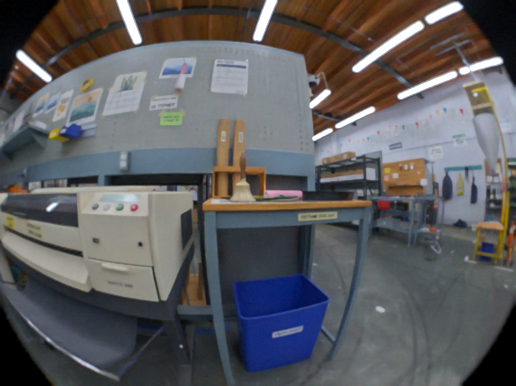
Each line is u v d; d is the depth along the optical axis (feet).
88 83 2.035
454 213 9.122
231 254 3.274
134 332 1.046
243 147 2.690
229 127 2.897
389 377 0.993
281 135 3.122
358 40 8.090
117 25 4.362
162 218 1.061
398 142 16.477
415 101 12.439
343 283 4.807
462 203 8.148
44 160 1.775
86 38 3.621
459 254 3.945
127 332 1.011
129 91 2.378
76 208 0.774
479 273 1.834
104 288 0.778
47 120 1.679
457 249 4.498
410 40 5.091
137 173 2.532
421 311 2.253
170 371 1.542
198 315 2.800
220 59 2.799
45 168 1.803
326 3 5.337
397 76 9.787
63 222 0.703
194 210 14.306
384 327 2.340
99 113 2.234
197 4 5.633
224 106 2.863
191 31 8.201
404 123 14.975
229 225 1.505
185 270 1.682
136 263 0.871
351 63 11.257
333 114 22.462
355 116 19.355
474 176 6.533
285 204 1.580
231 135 2.909
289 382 1.554
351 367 1.593
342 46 9.357
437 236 7.397
